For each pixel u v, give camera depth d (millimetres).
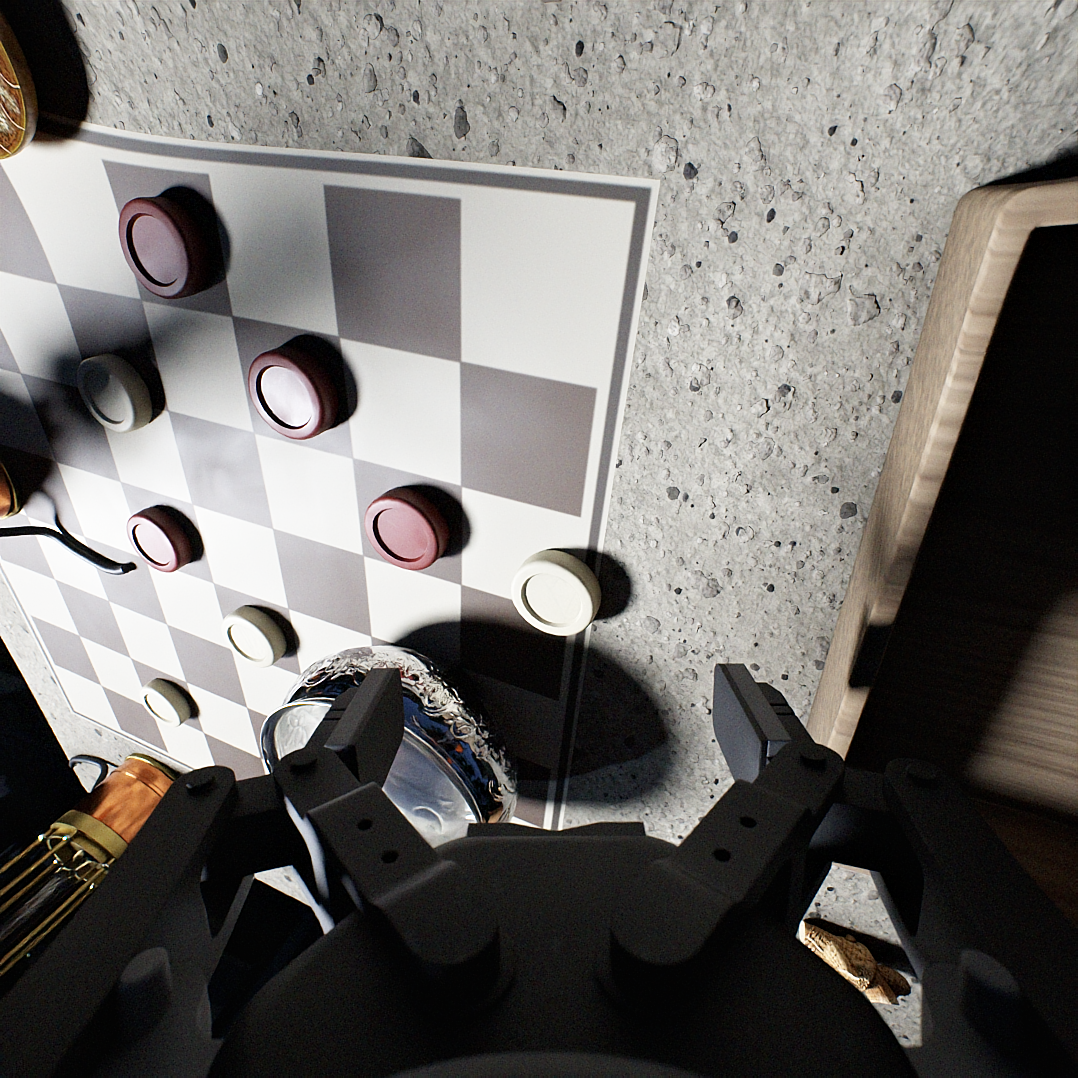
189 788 116
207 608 349
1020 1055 80
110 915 90
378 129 187
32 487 357
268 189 210
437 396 225
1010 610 183
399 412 235
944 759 216
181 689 408
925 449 134
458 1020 75
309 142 197
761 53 146
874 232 155
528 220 184
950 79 138
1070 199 107
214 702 399
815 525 197
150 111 212
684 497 209
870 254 158
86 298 266
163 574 349
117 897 93
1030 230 110
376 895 87
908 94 141
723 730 159
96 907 92
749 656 231
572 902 92
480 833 107
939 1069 77
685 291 178
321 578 300
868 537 181
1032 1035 79
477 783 250
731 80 151
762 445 191
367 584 290
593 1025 74
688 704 253
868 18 138
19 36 218
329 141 194
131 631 395
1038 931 86
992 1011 79
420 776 333
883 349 167
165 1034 82
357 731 136
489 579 260
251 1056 73
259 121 199
